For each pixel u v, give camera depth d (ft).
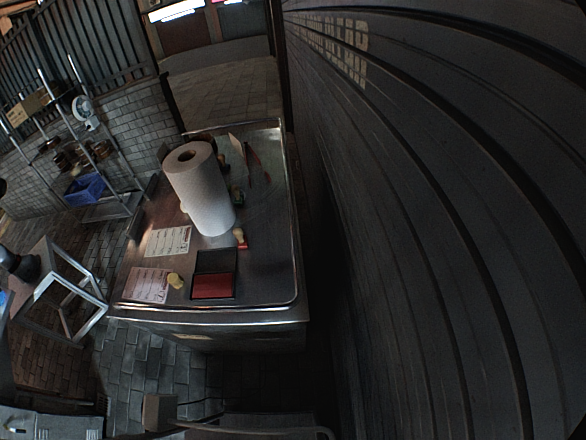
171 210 2.322
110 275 5.167
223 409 3.071
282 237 1.929
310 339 3.800
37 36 2.700
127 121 5.036
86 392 3.081
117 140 5.425
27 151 5.008
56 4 2.378
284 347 2.679
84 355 3.680
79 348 3.644
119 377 3.420
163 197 2.486
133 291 1.718
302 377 3.359
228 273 1.710
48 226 7.045
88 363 3.556
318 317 4.057
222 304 1.594
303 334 1.977
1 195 2.072
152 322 1.549
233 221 2.074
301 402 3.067
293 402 3.077
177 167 1.500
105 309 4.093
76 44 3.371
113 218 6.077
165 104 4.842
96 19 3.076
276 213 2.112
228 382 3.402
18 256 2.583
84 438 1.904
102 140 5.345
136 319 1.548
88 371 3.430
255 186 2.392
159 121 5.187
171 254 1.941
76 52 3.574
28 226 7.363
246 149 2.892
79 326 4.181
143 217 2.313
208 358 3.726
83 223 6.282
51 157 5.424
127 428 2.688
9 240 6.970
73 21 2.930
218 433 1.619
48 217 7.464
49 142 3.982
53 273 2.864
